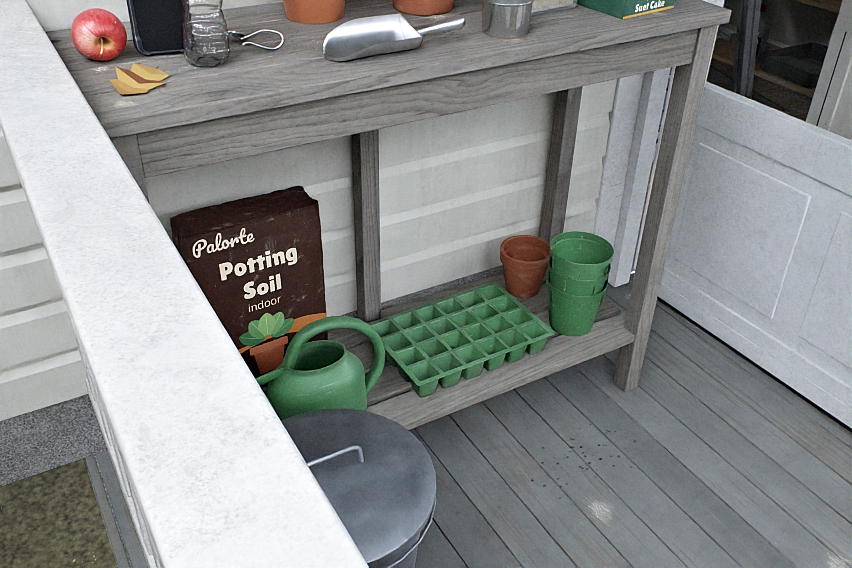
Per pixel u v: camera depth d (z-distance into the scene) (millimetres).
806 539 1528
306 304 1553
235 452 461
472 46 1203
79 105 864
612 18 1332
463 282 1957
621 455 1694
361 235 1664
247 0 1354
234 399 496
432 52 1177
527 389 1856
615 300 2152
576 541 1513
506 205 1894
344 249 1720
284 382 1431
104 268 611
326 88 1075
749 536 1531
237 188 1520
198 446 464
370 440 1238
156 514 424
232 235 1400
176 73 1087
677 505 1591
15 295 1409
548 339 1766
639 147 1970
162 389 503
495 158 1804
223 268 1415
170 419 481
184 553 404
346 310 1808
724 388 1873
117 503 1565
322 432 1250
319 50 1175
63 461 1638
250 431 474
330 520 423
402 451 1224
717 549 1505
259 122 1072
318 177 1597
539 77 1271
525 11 1219
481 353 1632
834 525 1557
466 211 1840
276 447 464
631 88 1896
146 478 444
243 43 1193
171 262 620
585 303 1694
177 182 1455
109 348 534
